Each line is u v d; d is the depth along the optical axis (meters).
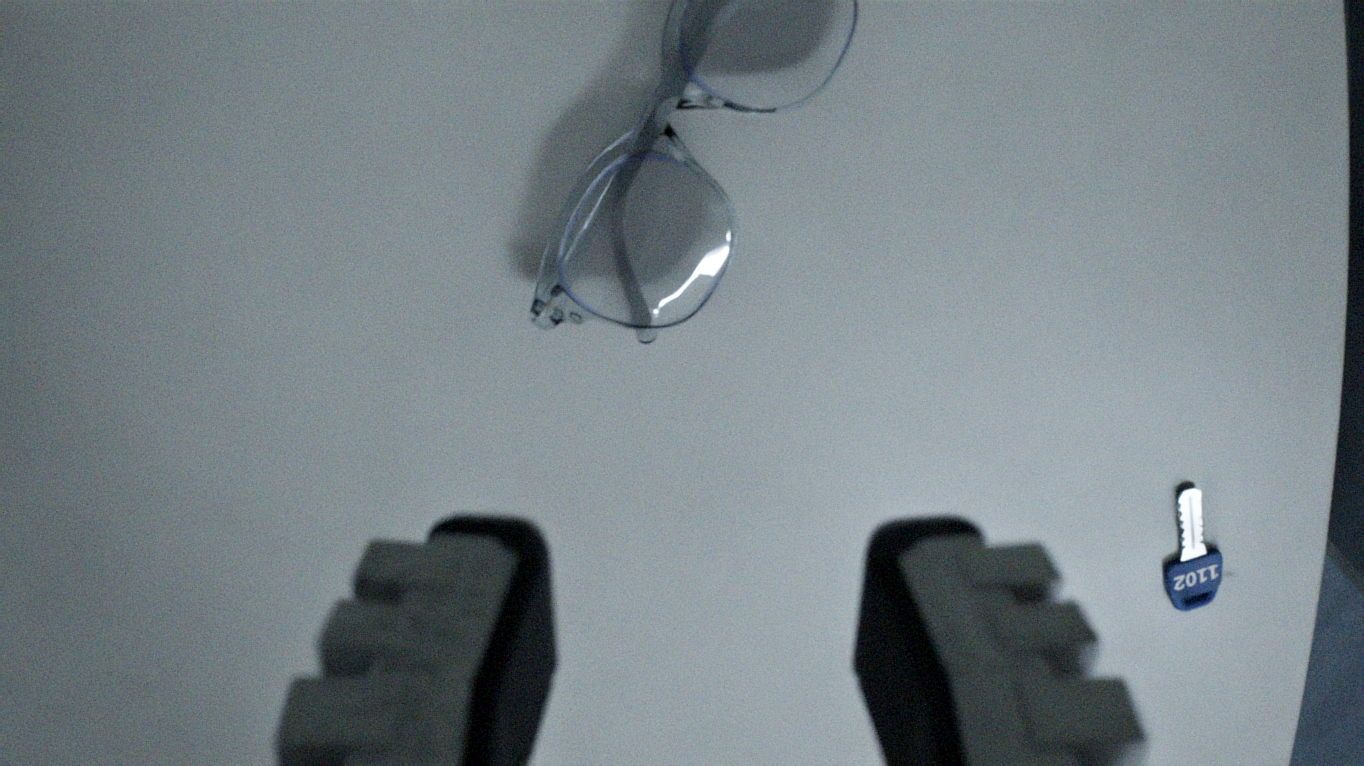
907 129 0.330
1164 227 0.341
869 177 0.336
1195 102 0.325
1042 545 0.122
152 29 0.316
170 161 0.332
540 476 0.373
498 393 0.362
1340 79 0.321
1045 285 0.348
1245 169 0.333
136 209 0.338
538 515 0.378
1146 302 0.350
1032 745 0.096
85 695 0.411
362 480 0.373
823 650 0.399
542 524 0.379
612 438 0.368
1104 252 0.344
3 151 0.329
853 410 0.364
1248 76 0.322
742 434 0.367
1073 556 0.385
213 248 0.343
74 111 0.325
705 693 0.405
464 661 0.107
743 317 0.352
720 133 0.331
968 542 0.124
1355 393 1.250
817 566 0.385
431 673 0.105
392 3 0.316
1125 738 0.095
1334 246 0.342
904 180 0.336
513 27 0.319
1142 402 0.363
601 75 0.325
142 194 0.336
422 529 0.380
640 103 0.328
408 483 0.374
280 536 0.382
